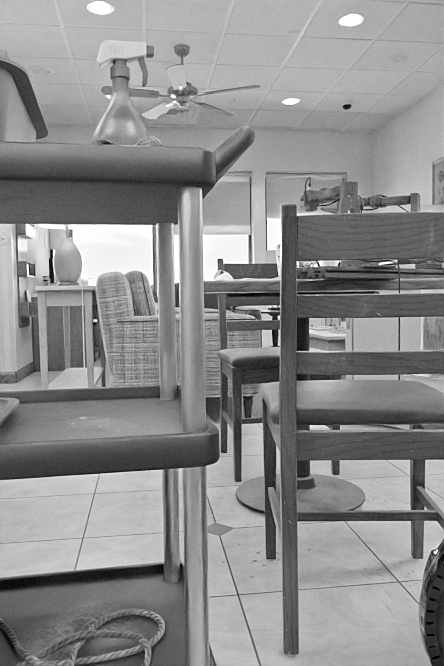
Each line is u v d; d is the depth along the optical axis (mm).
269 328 2659
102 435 836
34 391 1108
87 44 4745
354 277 1568
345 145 7403
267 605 1349
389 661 1137
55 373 5599
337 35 4644
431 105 5949
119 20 4342
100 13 4231
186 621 780
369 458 1175
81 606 1054
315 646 1189
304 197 1994
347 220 1075
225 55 4999
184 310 753
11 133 800
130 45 988
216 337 3266
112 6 4122
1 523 1865
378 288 1680
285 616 1154
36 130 1006
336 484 2119
